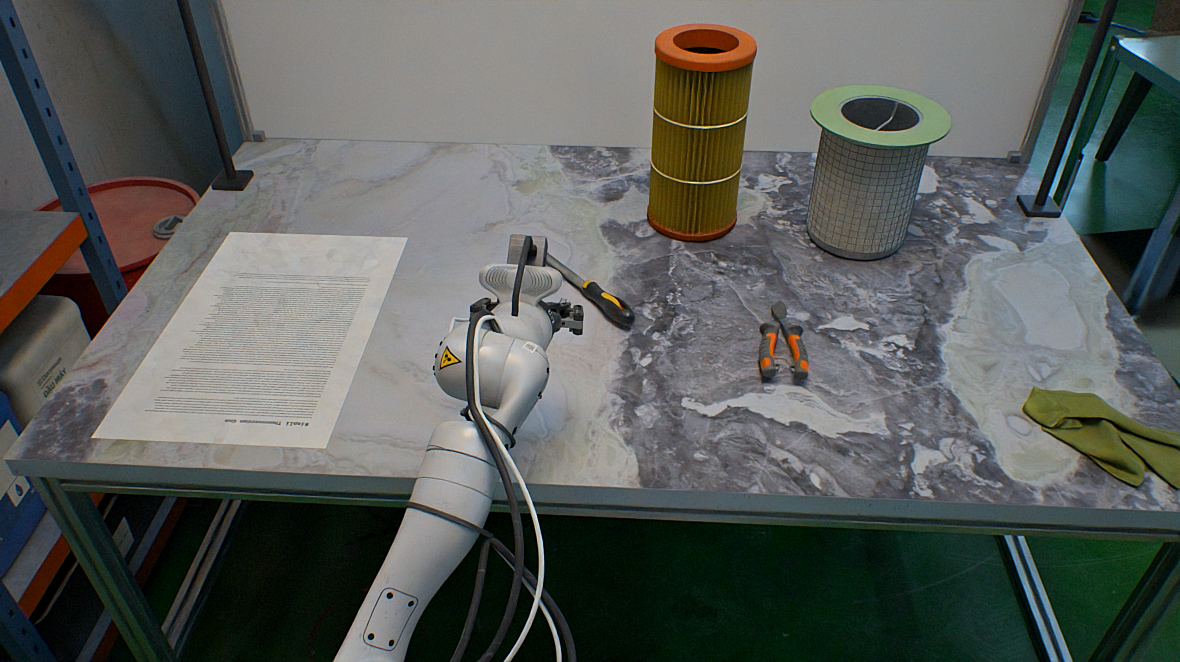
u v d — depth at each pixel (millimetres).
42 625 1514
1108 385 1256
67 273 1717
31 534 1528
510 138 1810
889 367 1287
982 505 1095
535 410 1219
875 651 1749
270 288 1437
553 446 1167
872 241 1463
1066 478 1123
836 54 1662
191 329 1355
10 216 1541
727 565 1907
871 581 1875
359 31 1689
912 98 1455
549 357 1305
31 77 1412
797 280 1452
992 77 1671
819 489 1110
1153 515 1088
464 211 1618
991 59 1650
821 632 1782
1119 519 1096
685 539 1960
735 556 1925
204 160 2686
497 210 1621
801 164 1753
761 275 1463
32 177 1918
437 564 757
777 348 1320
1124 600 1836
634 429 1191
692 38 1446
